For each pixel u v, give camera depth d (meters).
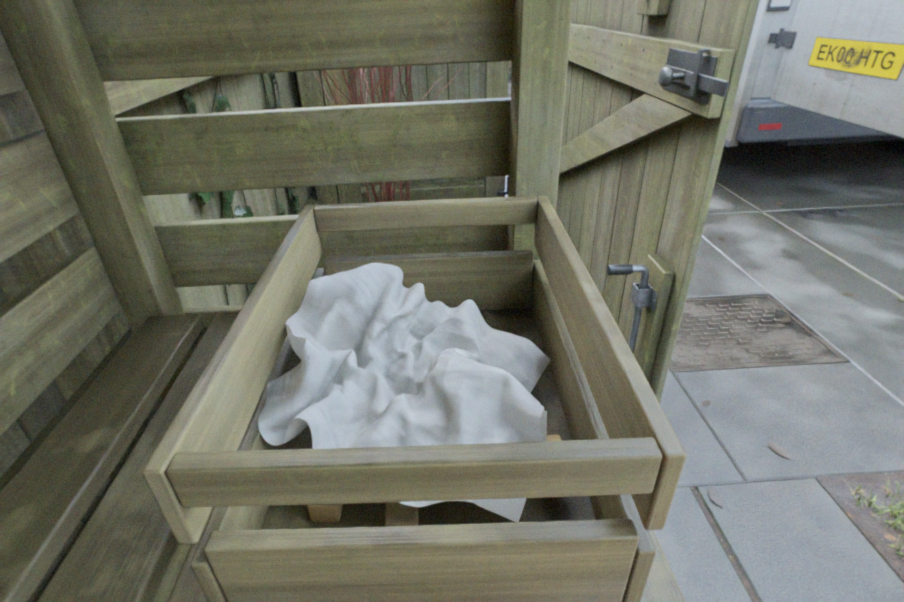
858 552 1.107
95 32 0.527
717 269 2.229
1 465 0.664
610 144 1.179
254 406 0.357
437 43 0.546
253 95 1.750
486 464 0.238
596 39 1.223
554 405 0.463
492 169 0.621
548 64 0.516
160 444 0.254
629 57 1.038
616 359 0.301
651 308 0.999
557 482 0.245
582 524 0.277
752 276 2.165
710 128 0.799
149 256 0.625
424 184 2.607
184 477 0.241
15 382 0.475
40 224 0.516
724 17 0.746
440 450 0.244
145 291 0.632
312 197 2.498
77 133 0.531
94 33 0.528
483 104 0.581
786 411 1.476
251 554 0.274
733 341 1.774
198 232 0.647
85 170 0.552
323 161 0.607
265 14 0.525
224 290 1.425
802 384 1.572
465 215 0.540
